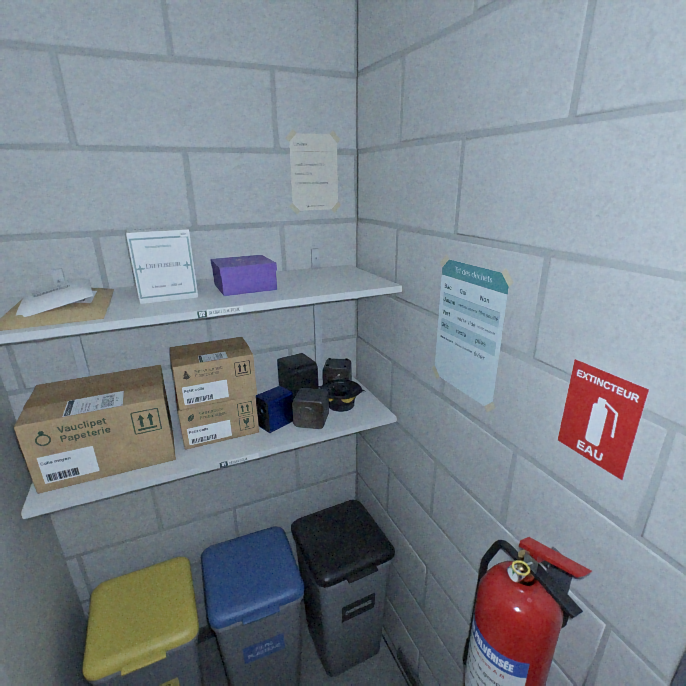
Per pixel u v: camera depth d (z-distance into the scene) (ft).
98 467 3.253
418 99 3.161
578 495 2.410
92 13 3.054
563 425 2.408
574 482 2.418
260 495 5.134
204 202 3.778
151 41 3.245
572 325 2.261
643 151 1.807
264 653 4.384
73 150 3.279
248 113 3.679
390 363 4.260
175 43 3.307
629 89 1.817
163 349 4.070
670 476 1.919
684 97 1.642
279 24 3.549
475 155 2.713
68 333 2.697
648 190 1.814
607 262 2.035
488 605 2.455
